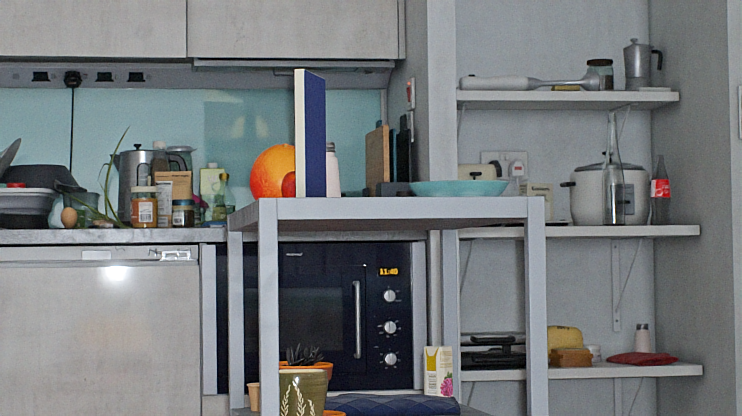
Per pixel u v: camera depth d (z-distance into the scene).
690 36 4.584
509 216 2.179
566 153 4.880
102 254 4.077
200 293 4.113
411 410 2.478
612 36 4.920
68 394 4.027
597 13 4.916
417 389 4.195
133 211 4.118
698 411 4.542
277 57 4.412
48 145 4.618
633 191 4.582
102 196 4.637
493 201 2.176
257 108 4.722
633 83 4.768
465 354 4.447
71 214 4.053
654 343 4.900
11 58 4.498
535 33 4.880
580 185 4.631
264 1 4.412
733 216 4.285
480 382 4.805
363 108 4.775
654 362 4.524
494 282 4.826
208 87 4.676
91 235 4.034
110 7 4.330
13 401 4.005
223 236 4.089
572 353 4.509
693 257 4.573
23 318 4.017
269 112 4.728
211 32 4.384
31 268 4.026
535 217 2.183
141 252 4.096
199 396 4.081
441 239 2.755
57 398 4.023
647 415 4.886
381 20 4.463
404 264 4.187
